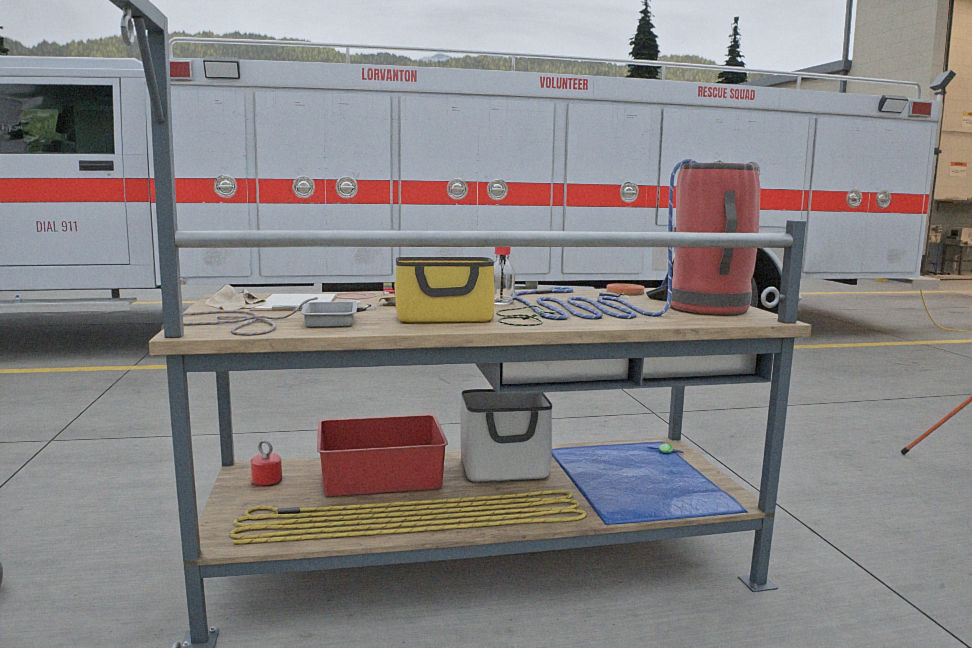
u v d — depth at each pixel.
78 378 4.397
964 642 1.915
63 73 4.609
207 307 2.135
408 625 1.997
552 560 2.368
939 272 11.485
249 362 1.765
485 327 1.910
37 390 4.122
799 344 5.779
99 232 4.804
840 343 5.844
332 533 1.994
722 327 1.974
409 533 2.006
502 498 2.243
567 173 5.165
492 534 2.010
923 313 7.412
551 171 5.138
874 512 2.736
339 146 4.810
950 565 2.332
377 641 1.921
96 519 2.564
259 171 4.737
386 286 5.082
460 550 1.982
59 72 4.603
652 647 1.913
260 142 4.702
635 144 5.226
